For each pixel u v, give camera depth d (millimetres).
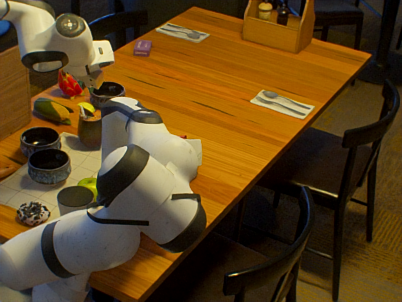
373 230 3167
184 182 1302
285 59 2854
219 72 2720
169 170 1283
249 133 2349
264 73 2735
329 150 2819
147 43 2836
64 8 5145
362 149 2842
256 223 3120
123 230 1239
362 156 2799
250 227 2823
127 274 1746
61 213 1747
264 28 2920
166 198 1219
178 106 2477
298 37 2857
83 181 1949
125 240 1238
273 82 2675
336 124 3952
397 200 3373
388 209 3307
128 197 1208
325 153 2799
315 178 2648
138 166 1203
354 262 2977
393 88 2681
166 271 1774
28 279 1397
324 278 2883
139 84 2597
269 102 2517
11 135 2252
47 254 1351
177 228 1237
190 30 3036
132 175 1197
